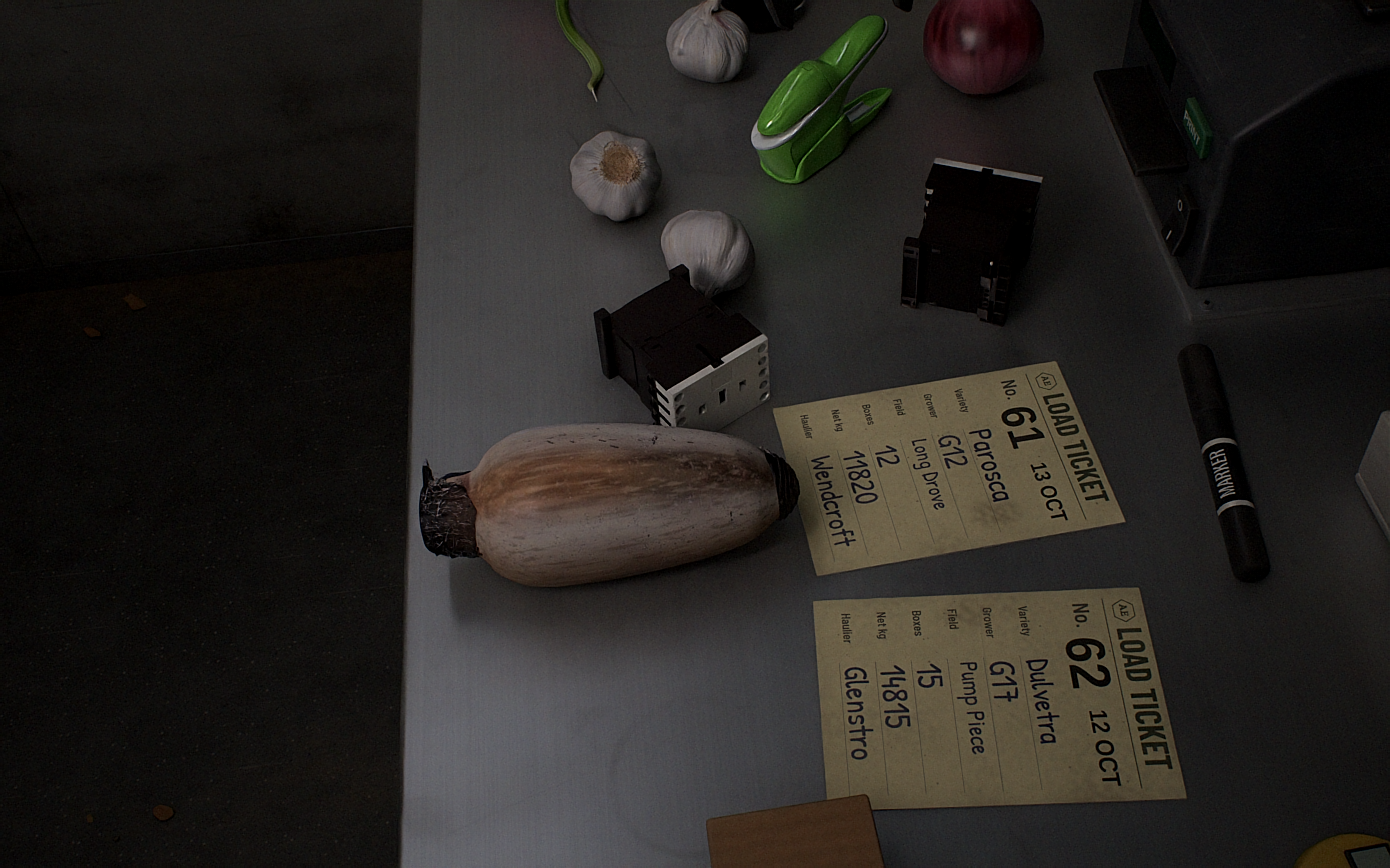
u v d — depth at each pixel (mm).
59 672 1806
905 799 661
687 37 955
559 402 818
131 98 1992
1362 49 737
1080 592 721
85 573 1895
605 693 705
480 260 891
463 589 746
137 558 1905
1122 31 987
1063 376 808
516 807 672
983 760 670
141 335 2150
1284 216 798
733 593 735
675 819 664
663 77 988
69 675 1803
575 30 1020
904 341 830
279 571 1878
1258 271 827
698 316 789
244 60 1965
